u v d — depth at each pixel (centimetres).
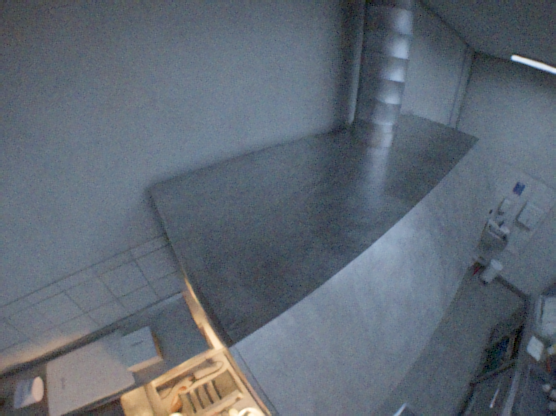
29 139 35.9
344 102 99.8
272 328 31.6
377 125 84.1
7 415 33.1
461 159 83.8
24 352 50.5
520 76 169.8
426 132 113.0
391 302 44.8
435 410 153.6
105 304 70.1
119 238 64.5
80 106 41.5
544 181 185.1
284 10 60.2
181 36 48.4
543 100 156.6
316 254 42.7
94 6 31.7
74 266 57.0
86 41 35.0
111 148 51.6
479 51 192.7
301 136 93.8
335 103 96.5
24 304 47.3
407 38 63.3
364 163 75.2
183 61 52.4
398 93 76.0
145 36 43.0
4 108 28.7
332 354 35.6
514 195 226.5
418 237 53.6
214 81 60.8
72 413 44.9
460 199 74.4
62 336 61.3
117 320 76.9
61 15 28.1
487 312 234.1
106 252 63.2
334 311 37.2
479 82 218.0
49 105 36.2
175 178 67.0
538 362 103.6
